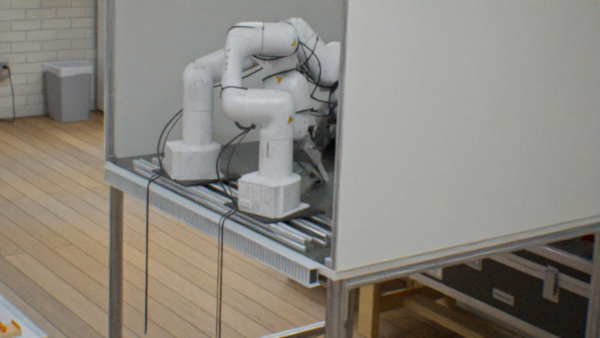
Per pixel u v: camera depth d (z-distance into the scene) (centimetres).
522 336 432.8
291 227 256.5
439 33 242.4
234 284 476.8
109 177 315.3
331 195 295.4
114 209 323.6
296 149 293.9
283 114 261.8
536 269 350.4
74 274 481.4
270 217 261.3
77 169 653.0
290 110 262.6
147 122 329.7
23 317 238.3
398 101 238.9
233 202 263.4
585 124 277.1
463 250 259.9
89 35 807.1
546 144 269.7
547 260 346.5
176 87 333.4
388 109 237.6
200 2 333.1
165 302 453.6
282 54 275.3
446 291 385.8
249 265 501.0
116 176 312.1
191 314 442.1
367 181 237.7
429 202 249.7
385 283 484.9
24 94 786.5
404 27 236.2
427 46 241.0
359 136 234.1
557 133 271.4
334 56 294.1
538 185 270.7
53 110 780.5
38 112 795.0
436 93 245.1
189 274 486.7
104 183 625.5
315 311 450.1
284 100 262.2
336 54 294.6
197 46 335.2
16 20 773.5
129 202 590.8
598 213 286.5
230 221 270.3
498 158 260.6
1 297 249.0
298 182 266.2
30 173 640.4
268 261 253.0
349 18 227.0
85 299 453.6
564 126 272.5
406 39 237.1
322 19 361.3
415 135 243.6
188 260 504.5
